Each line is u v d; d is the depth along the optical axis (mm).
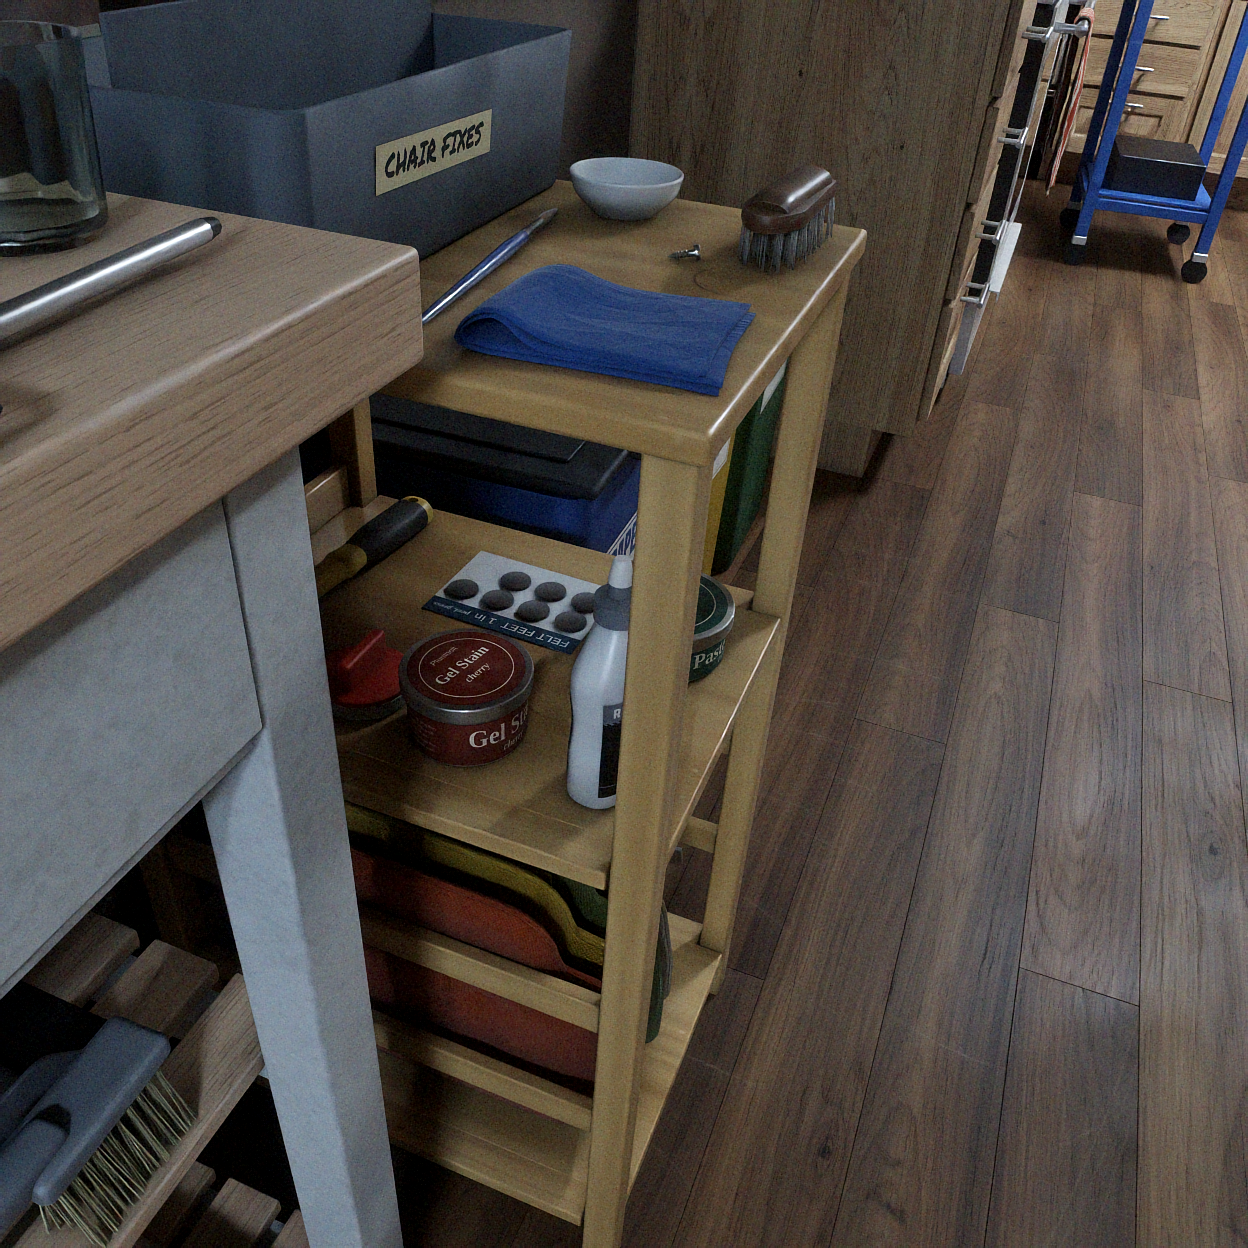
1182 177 3206
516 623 854
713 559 1829
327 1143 613
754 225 619
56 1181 473
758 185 1928
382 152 547
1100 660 1705
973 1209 1001
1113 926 1279
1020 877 1334
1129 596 1859
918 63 1733
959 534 1996
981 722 1568
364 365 384
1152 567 1940
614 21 1774
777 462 811
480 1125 965
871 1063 1118
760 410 1707
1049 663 1692
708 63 1850
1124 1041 1153
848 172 1860
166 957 637
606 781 680
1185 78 3842
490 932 757
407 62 729
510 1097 850
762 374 529
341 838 512
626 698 572
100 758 341
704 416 479
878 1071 1111
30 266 361
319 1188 652
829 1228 981
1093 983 1212
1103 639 1752
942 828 1394
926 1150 1045
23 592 267
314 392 360
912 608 1794
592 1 1679
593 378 506
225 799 464
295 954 512
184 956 639
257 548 392
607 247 666
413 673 715
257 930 513
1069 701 1618
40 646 305
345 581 890
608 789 685
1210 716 1607
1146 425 2432
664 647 545
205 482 320
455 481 1057
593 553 945
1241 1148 1061
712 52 1838
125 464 288
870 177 1852
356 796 707
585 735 666
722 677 815
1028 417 2430
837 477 2149
